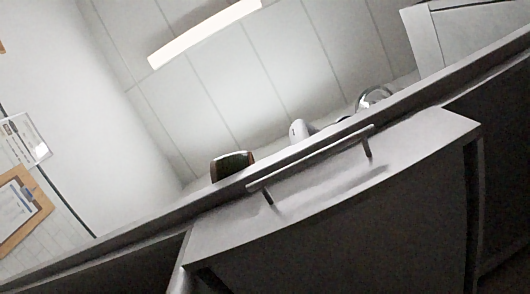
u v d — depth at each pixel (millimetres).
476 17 762
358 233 325
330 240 327
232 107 2437
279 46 2241
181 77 2310
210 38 2191
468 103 383
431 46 1165
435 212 321
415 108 384
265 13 2126
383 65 2321
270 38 2212
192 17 2111
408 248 345
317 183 345
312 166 393
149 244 430
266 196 350
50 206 1075
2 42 1066
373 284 373
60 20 1682
